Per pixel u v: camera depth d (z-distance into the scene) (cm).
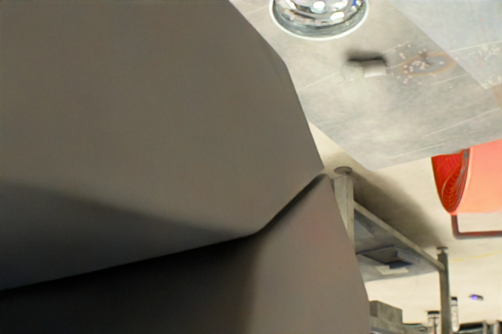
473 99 56.6
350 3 42.6
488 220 347.7
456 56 48.3
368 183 298.6
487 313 712.8
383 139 66.6
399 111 60.1
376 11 45.0
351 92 57.2
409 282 525.9
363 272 408.6
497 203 120.0
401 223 358.9
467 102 57.2
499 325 808.4
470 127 62.3
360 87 56.2
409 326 784.7
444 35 45.6
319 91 57.5
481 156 108.8
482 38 44.5
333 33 44.1
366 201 324.0
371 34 48.0
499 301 626.8
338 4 42.9
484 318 756.6
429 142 66.5
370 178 292.2
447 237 384.8
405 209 333.9
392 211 338.1
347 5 42.9
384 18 45.8
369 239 329.0
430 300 615.9
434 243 399.6
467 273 488.2
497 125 61.3
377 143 67.7
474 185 114.3
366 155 71.0
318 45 50.1
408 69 52.6
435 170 159.2
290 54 51.7
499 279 512.3
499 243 396.4
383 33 47.7
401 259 346.4
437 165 160.4
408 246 340.5
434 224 358.6
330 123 63.7
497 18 41.8
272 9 41.7
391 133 65.0
